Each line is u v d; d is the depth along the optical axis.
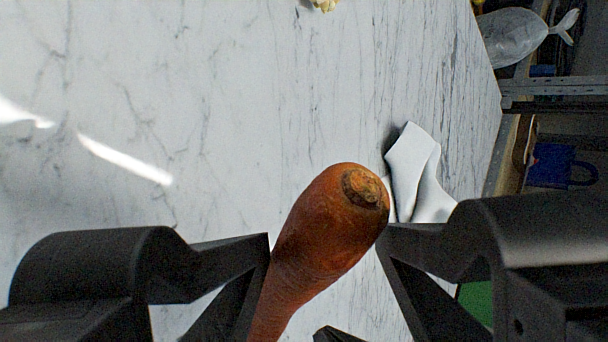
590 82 1.424
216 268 0.081
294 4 0.272
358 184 0.094
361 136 0.368
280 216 0.295
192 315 0.244
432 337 0.081
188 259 0.069
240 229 0.265
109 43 0.182
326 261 0.102
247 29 0.244
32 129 0.164
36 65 0.161
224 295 0.101
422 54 0.443
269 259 0.126
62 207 0.177
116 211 0.197
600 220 0.051
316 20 0.293
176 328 0.236
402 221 0.440
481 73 0.621
